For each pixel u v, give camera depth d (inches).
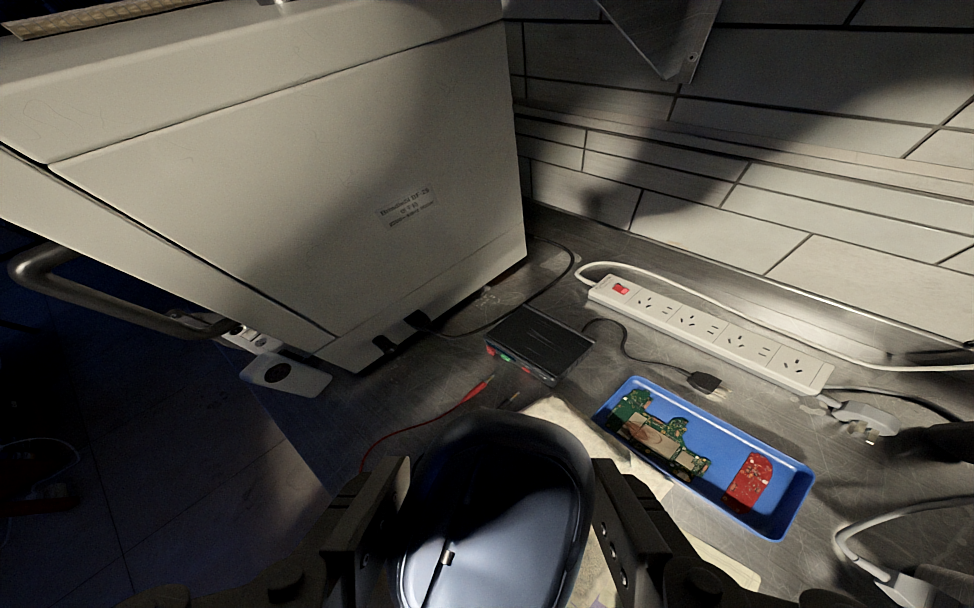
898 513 11.42
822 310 16.39
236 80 7.23
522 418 3.52
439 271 16.99
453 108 11.33
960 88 8.71
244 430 49.82
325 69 8.18
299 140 8.81
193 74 6.74
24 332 69.80
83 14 10.12
